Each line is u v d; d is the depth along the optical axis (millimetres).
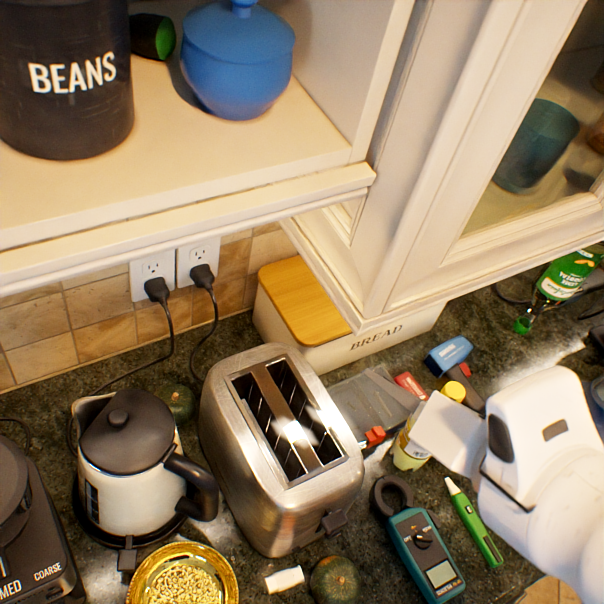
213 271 1005
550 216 687
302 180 516
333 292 680
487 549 963
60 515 904
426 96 463
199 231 480
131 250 466
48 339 957
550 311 1316
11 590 664
